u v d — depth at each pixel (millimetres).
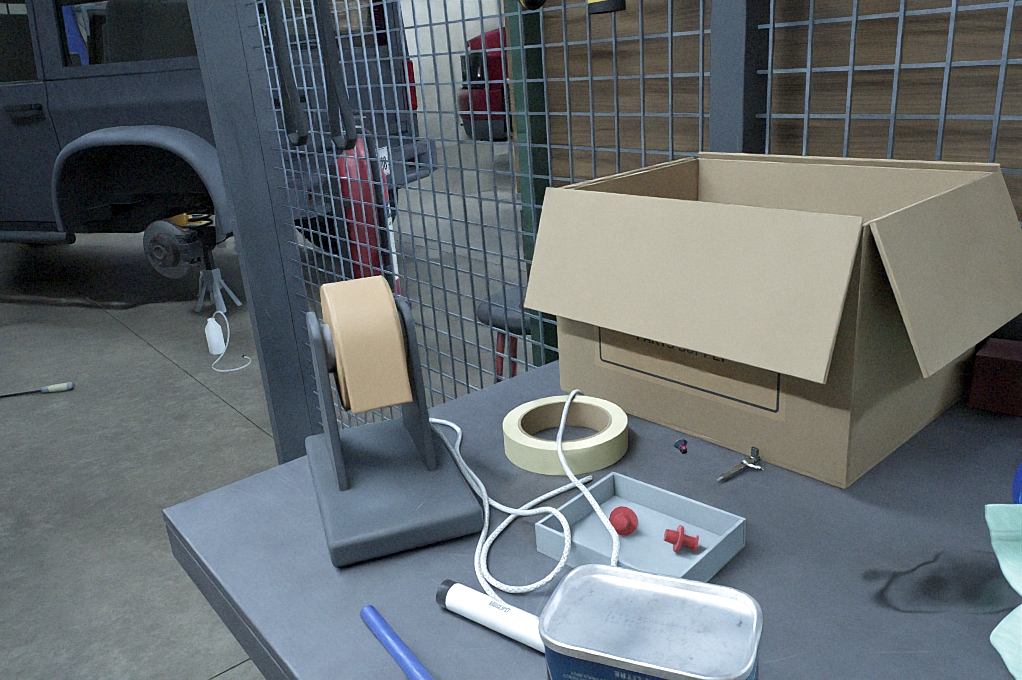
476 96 7646
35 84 4093
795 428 624
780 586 508
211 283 4443
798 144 1058
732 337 600
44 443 2985
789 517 578
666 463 665
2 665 1856
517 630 470
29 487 2667
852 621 474
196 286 5022
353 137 1678
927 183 719
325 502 601
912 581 503
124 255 6077
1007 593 487
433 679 443
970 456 639
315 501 651
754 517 581
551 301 737
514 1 1346
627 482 604
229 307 4516
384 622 490
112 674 1797
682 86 1176
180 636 1899
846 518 572
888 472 625
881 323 589
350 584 544
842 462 602
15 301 5010
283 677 489
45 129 4151
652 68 1210
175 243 4113
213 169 3728
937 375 684
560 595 303
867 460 624
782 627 473
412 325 612
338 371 599
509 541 577
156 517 2420
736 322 598
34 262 6081
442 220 6421
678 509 578
